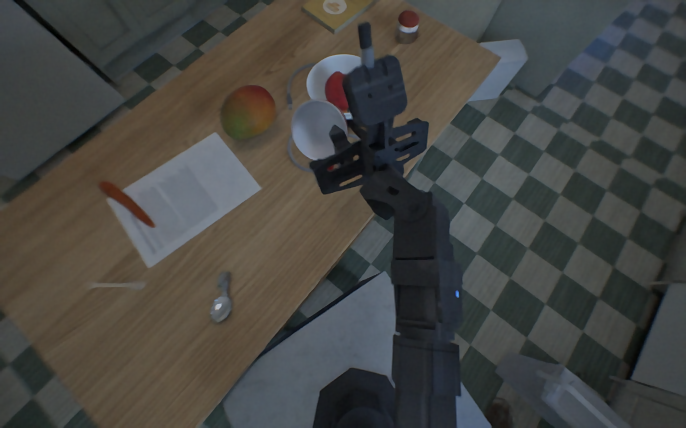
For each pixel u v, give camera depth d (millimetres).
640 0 2117
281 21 742
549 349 1317
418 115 653
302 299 522
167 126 629
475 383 1264
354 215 570
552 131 1715
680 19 2059
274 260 537
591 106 1783
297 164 596
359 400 490
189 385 467
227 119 543
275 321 502
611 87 1837
